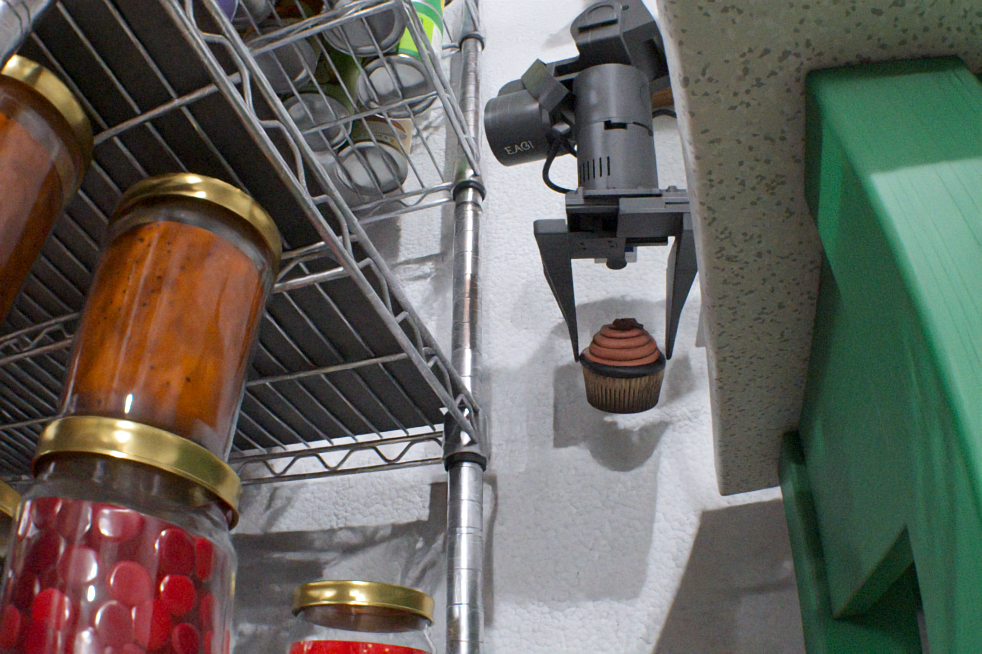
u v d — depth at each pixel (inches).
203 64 9.67
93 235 14.44
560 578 20.49
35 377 19.63
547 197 29.24
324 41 24.60
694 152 9.02
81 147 10.03
